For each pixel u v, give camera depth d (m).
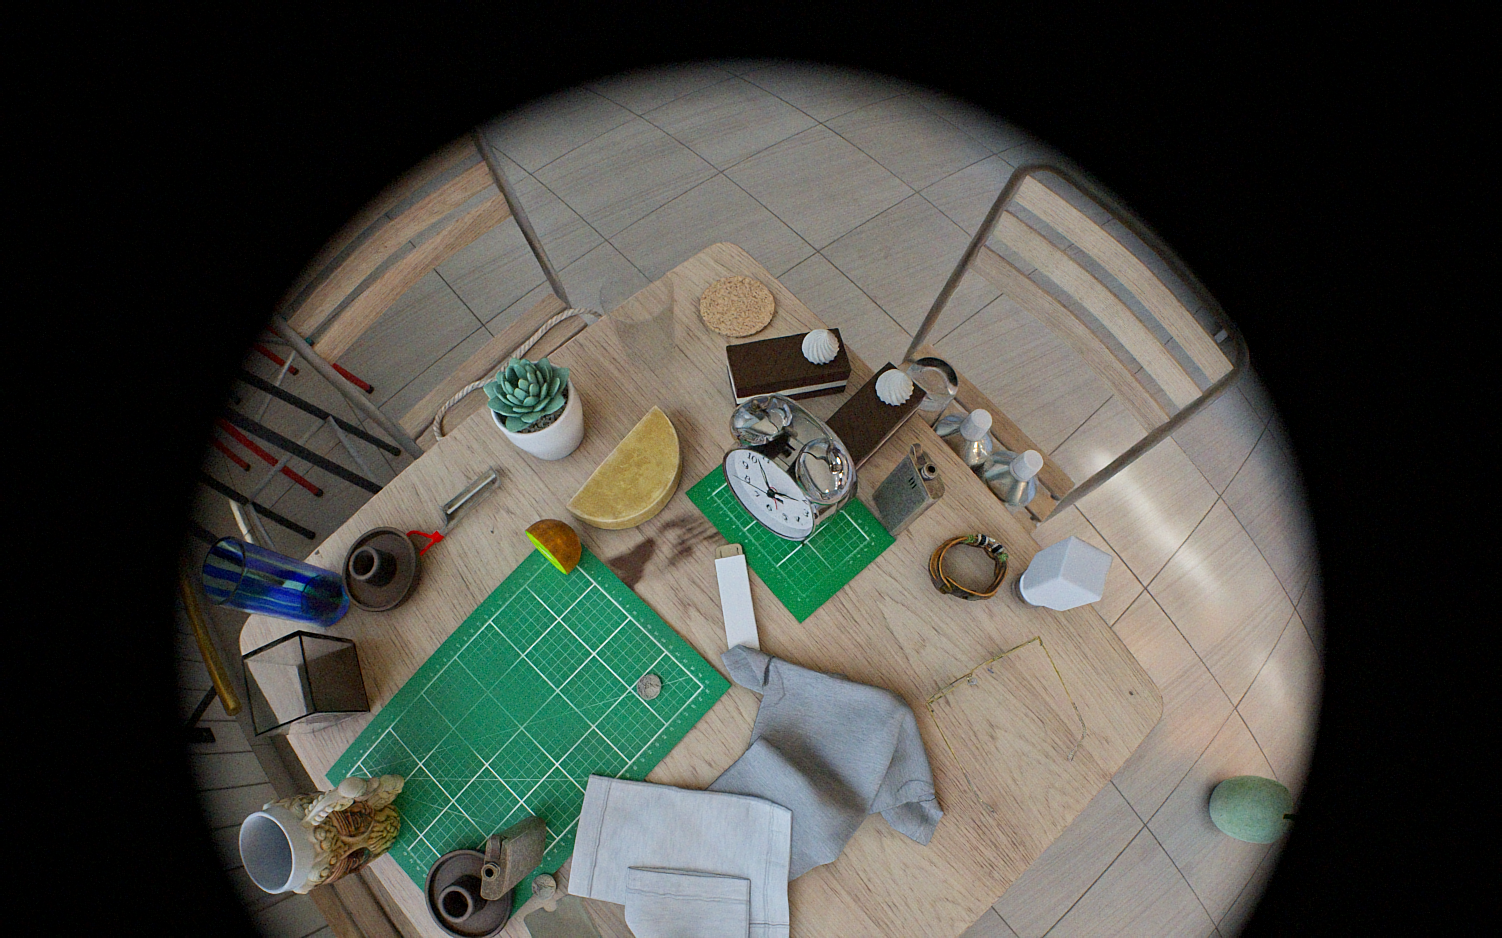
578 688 0.483
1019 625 0.504
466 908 0.438
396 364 1.322
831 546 0.507
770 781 0.460
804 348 0.482
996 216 0.648
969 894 0.468
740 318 0.537
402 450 1.287
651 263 1.377
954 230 1.423
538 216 1.398
